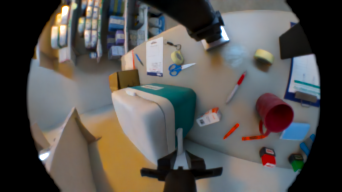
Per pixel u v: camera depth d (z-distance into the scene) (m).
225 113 0.279
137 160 0.317
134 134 0.229
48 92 0.371
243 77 0.203
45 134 0.254
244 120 0.237
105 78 0.975
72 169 0.098
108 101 1.057
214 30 0.120
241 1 0.472
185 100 0.263
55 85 0.440
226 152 0.310
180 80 0.365
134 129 0.208
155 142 0.176
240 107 0.239
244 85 0.215
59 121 0.489
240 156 0.266
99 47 0.577
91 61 0.768
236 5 0.533
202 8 0.069
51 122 0.397
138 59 0.509
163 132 0.191
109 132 0.494
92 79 0.828
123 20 0.691
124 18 0.691
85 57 0.691
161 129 0.183
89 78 0.792
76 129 0.268
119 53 0.793
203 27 0.112
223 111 0.283
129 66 0.634
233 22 0.170
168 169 0.128
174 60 0.295
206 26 0.109
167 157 0.152
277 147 0.156
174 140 0.246
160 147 0.195
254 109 0.208
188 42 0.288
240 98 0.233
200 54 0.277
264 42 0.137
